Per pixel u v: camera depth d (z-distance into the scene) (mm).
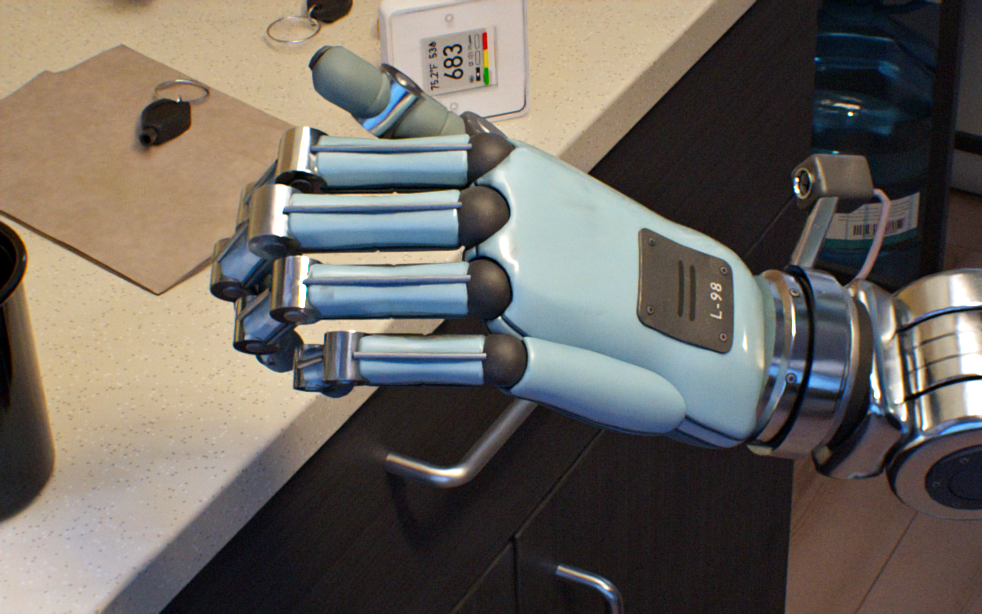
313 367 687
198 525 845
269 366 728
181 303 959
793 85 1362
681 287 706
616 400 690
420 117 700
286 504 924
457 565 1096
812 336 722
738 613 1549
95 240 999
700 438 725
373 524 1002
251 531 904
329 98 688
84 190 1031
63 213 1019
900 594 2042
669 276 705
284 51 1147
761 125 1328
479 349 665
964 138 2493
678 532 1385
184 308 955
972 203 2598
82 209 1019
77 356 928
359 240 678
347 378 668
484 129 710
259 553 914
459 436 1059
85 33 1174
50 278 978
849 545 2103
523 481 1143
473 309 666
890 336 747
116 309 956
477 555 1115
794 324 719
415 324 965
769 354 720
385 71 696
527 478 1147
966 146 2497
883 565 2077
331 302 671
